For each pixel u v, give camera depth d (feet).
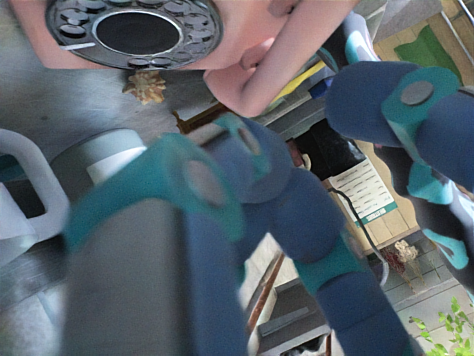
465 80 11.531
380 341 0.284
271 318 4.080
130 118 2.007
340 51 1.334
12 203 1.854
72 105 1.520
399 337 0.287
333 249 0.307
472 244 1.294
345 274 0.303
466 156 0.207
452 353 7.018
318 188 0.312
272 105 3.806
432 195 1.285
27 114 1.398
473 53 11.442
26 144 1.632
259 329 3.737
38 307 1.728
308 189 0.307
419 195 1.290
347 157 8.545
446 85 0.234
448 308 11.495
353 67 0.289
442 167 0.227
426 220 1.357
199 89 2.158
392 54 11.910
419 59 11.604
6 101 1.247
